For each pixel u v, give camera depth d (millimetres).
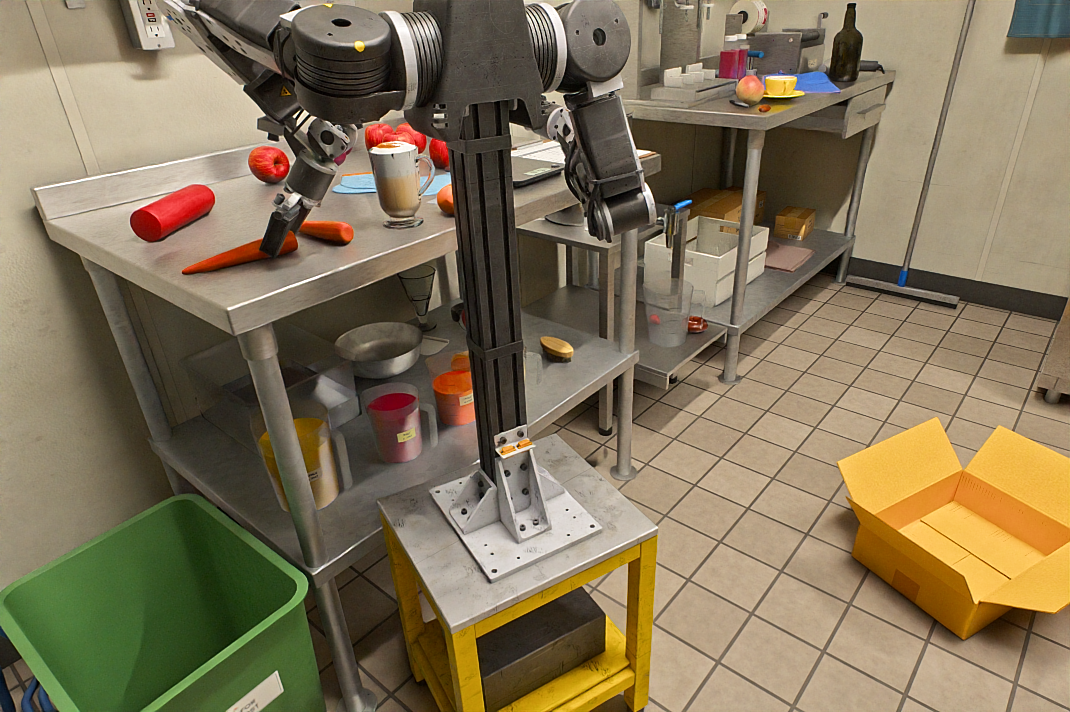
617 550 1053
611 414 2106
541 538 1058
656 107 2115
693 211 2822
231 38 755
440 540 1078
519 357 984
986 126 2596
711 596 1551
